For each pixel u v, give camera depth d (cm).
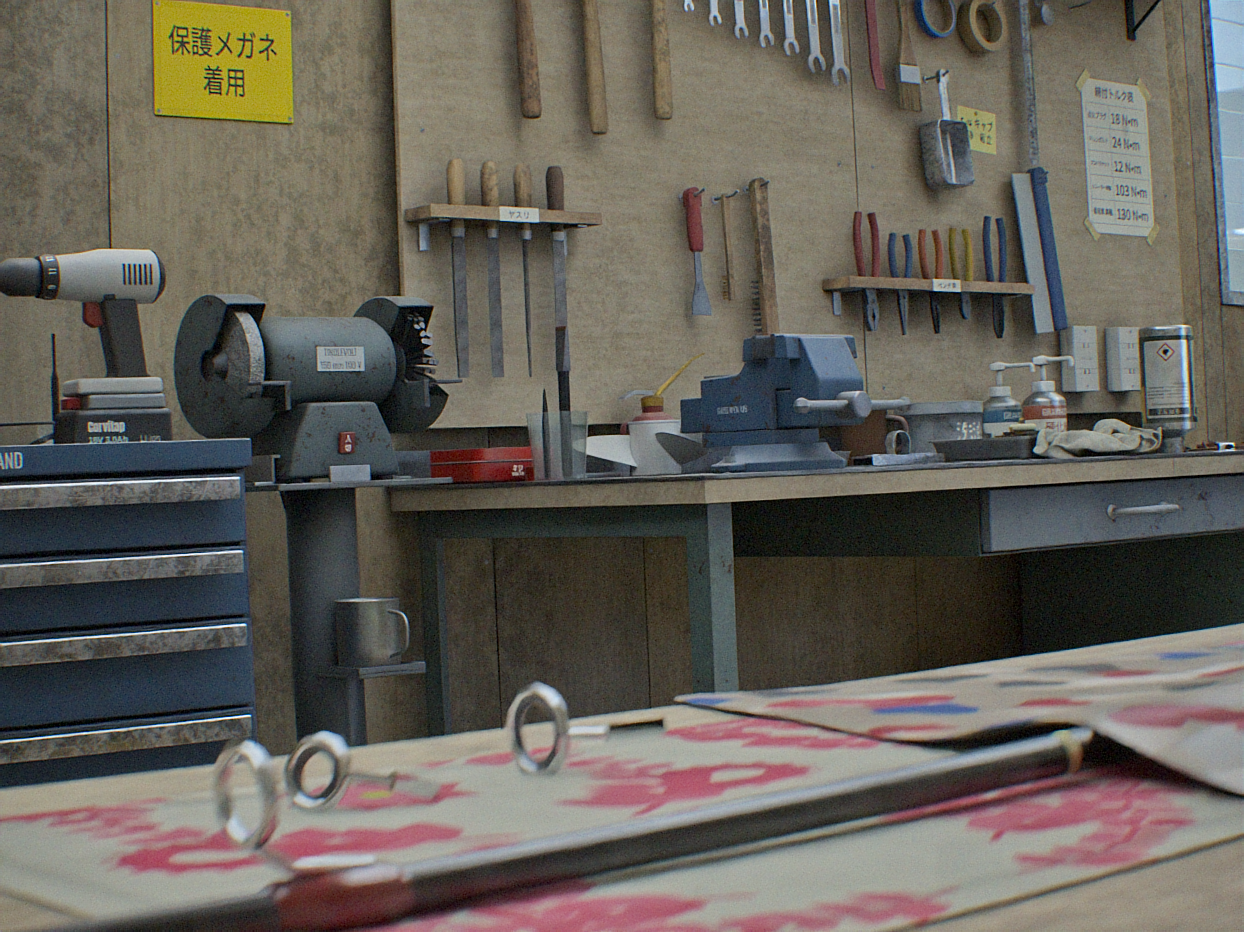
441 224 318.6
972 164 384.3
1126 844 31.3
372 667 272.1
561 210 326.9
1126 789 36.5
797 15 366.5
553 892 30.0
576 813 37.1
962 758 35.5
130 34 291.3
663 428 318.4
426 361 288.2
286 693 304.9
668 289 346.3
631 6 342.9
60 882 31.7
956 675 56.8
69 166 285.2
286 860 27.4
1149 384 335.8
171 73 294.9
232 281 301.0
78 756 232.5
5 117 279.2
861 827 34.2
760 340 279.7
